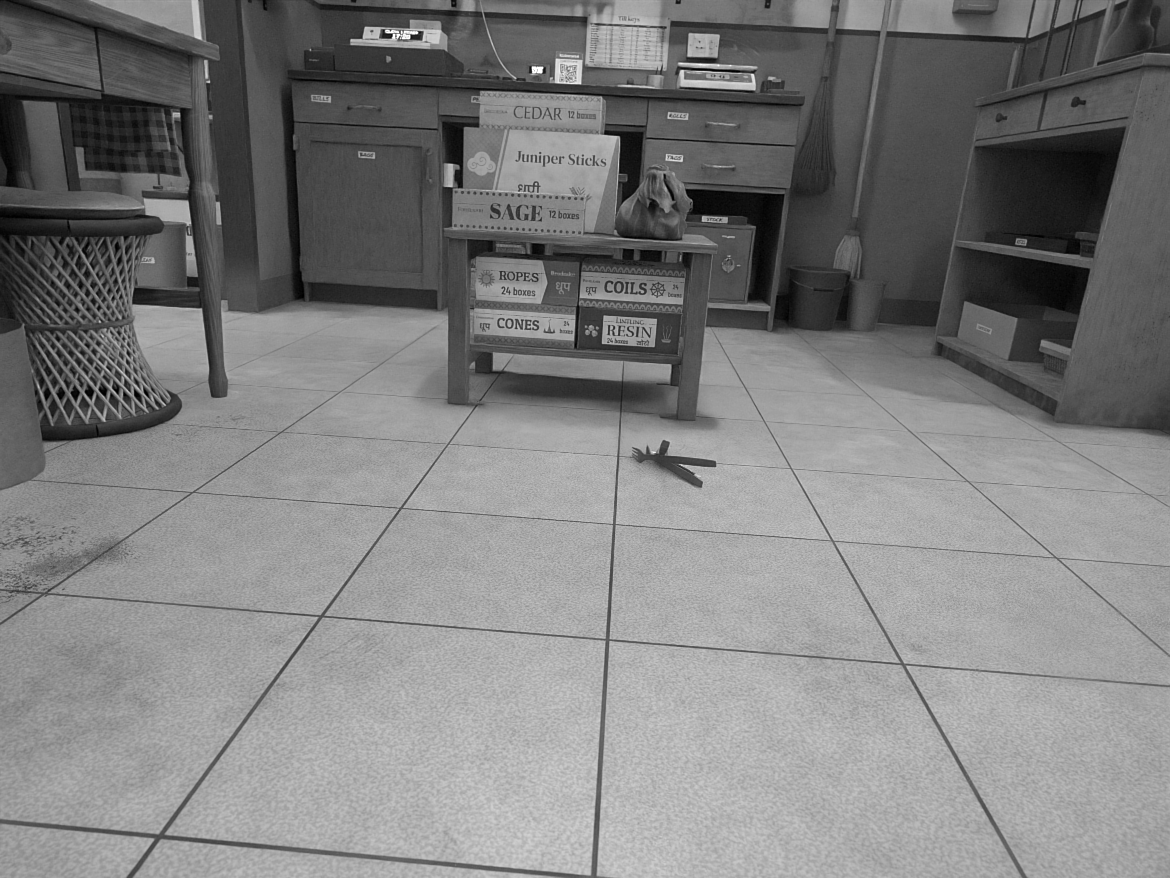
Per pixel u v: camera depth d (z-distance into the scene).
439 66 2.933
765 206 3.422
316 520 1.206
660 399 2.029
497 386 2.066
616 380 2.206
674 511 1.318
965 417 2.024
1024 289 2.768
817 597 1.058
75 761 0.695
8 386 1.236
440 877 0.600
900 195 3.407
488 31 3.315
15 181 1.692
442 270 3.192
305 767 0.703
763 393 2.154
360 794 0.676
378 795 0.676
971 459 1.684
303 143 3.042
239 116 2.739
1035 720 0.827
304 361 2.219
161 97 1.513
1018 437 1.870
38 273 1.431
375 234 3.137
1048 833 0.677
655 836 0.650
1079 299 2.696
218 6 2.637
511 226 1.748
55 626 0.894
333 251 3.168
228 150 2.776
